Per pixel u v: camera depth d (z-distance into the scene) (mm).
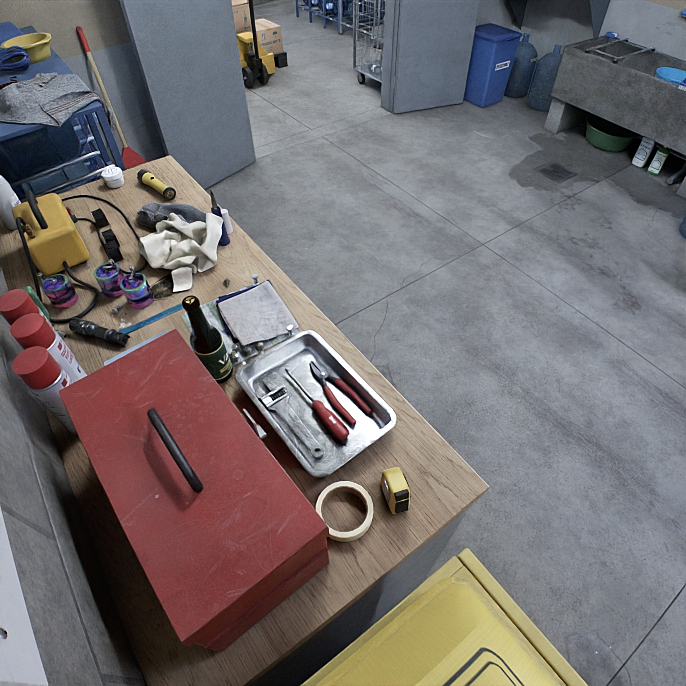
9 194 1244
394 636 403
